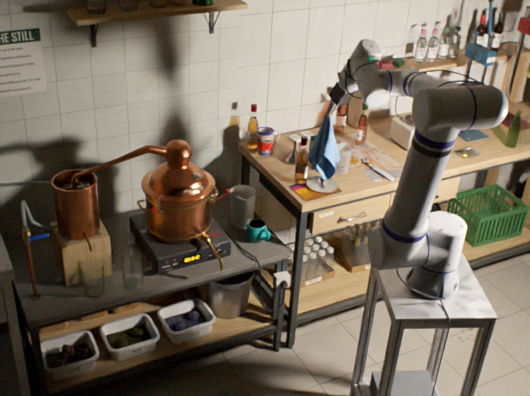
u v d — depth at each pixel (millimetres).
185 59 3197
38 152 3084
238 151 3598
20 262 3037
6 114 2933
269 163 3372
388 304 2627
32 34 2820
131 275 3002
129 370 3147
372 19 3586
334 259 3893
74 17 2752
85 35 2926
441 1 3742
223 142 3522
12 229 3209
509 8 4002
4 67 2832
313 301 3576
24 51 2838
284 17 3337
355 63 2696
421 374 3109
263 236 3227
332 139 2975
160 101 3242
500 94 2132
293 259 3287
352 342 3625
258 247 3226
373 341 3640
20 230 3230
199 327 3276
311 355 3529
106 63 3029
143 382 3317
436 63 3740
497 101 2120
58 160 3147
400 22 3681
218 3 3014
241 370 3416
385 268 2517
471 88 2129
